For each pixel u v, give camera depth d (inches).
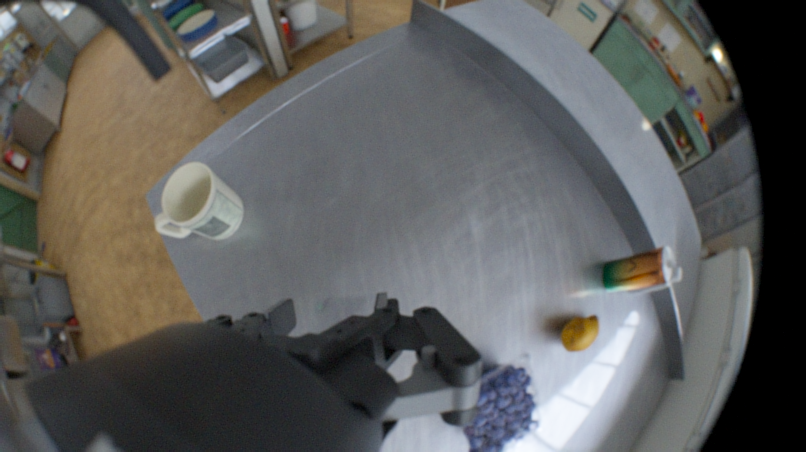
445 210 13.41
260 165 14.78
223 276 13.19
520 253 12.50
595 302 11.15
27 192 53.96
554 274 11.99
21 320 31.73
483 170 13.90
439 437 10.21
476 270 12.48
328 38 65.42
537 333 11.23
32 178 59.42
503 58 13.77
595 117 14.82
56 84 68.65
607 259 11.75
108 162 60.38
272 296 12.79
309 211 13.84
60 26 69.18
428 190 13.76
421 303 12.27
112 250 52.09
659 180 12.75
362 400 2.18
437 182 13.85
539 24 18.67
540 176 13.61
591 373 9.86
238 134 15.48
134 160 58.99
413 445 10.20
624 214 11.30
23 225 48.57
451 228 13.14
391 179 14.04
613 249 11.86
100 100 71.91
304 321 12.38
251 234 13.70
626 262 9.23
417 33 17.43
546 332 11.17
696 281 8.77
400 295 12.44
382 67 16.39
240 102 60.34
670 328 7.79
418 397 2.42
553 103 12.68
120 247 52.12
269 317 5.59
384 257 12.98
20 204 49.08
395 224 13.38
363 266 12.93
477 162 14.05
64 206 58.50
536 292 11.85
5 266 29.94
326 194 14.03
